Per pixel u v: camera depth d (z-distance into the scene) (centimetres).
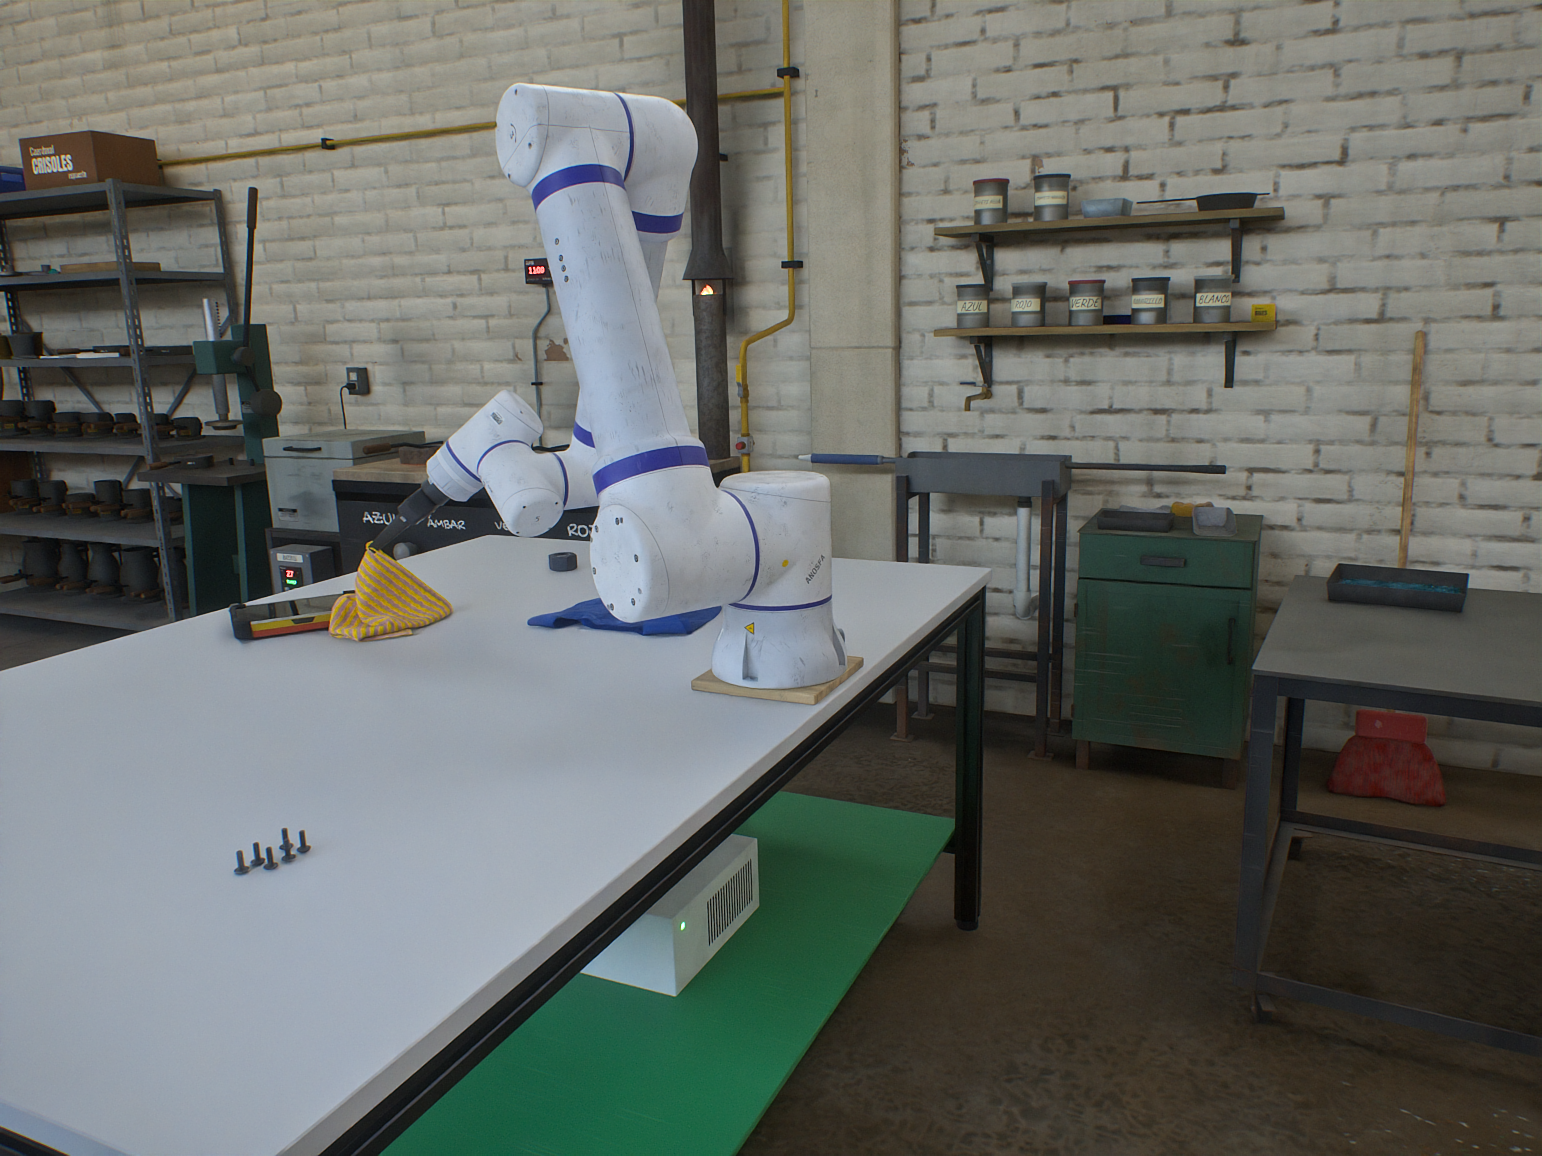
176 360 472.2
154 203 502.5
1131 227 335.8
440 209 442.9
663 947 188.0
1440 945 241.4
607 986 192.7
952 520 382.2
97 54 502.1
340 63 448.2
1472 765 331.9
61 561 548.1
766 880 227.6
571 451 194.3
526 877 110.2
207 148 486.5
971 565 383.2
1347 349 323.1
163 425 502.7
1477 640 215.4
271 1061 83.4
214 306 446.7
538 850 115.8
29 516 546.2
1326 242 319.5
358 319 472.0
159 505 469.4
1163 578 315.2
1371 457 325.9
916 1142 188.1
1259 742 204.6
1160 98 329.4
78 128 516.6
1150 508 353.7
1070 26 335.8
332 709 160.6
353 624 201.0
